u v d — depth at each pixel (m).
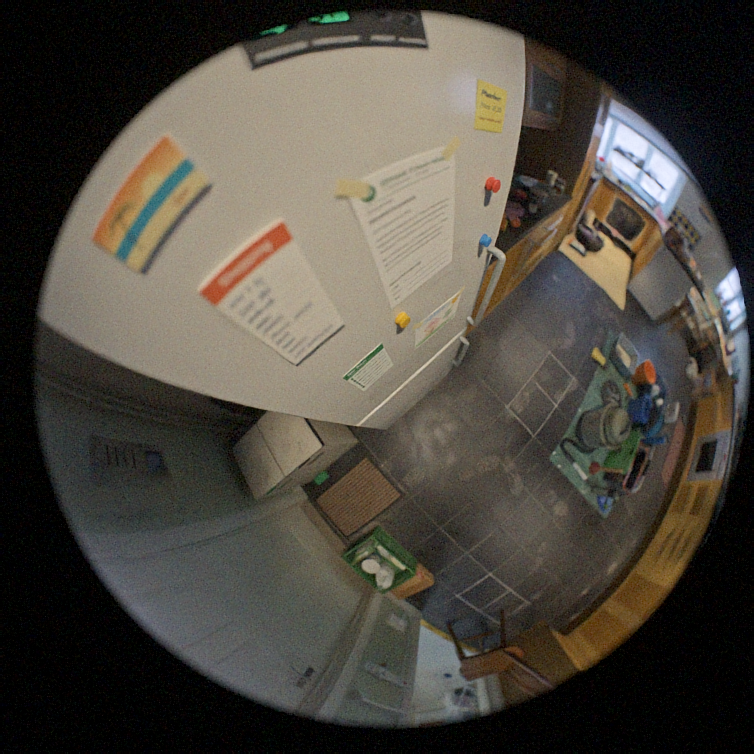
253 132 0.054
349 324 0.286
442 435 1.333
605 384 1.176
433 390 1.438
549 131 0.463
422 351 0.614
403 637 0.575
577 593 0.598
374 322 0.326
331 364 0.328
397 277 0.276
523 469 1.162
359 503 1.258
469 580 0.944
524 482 1.131
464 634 0.710
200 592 0.246
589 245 1.522
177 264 0.084
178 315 0.107
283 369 0.253
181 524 0.396
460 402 1.382
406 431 1.379
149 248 0.057
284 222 0.125
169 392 0.672
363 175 0.131
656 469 0.766
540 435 1.209
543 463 1.143
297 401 0.334
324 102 0.058
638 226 1.161
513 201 0.746
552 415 1.232
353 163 0.116
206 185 0.062
